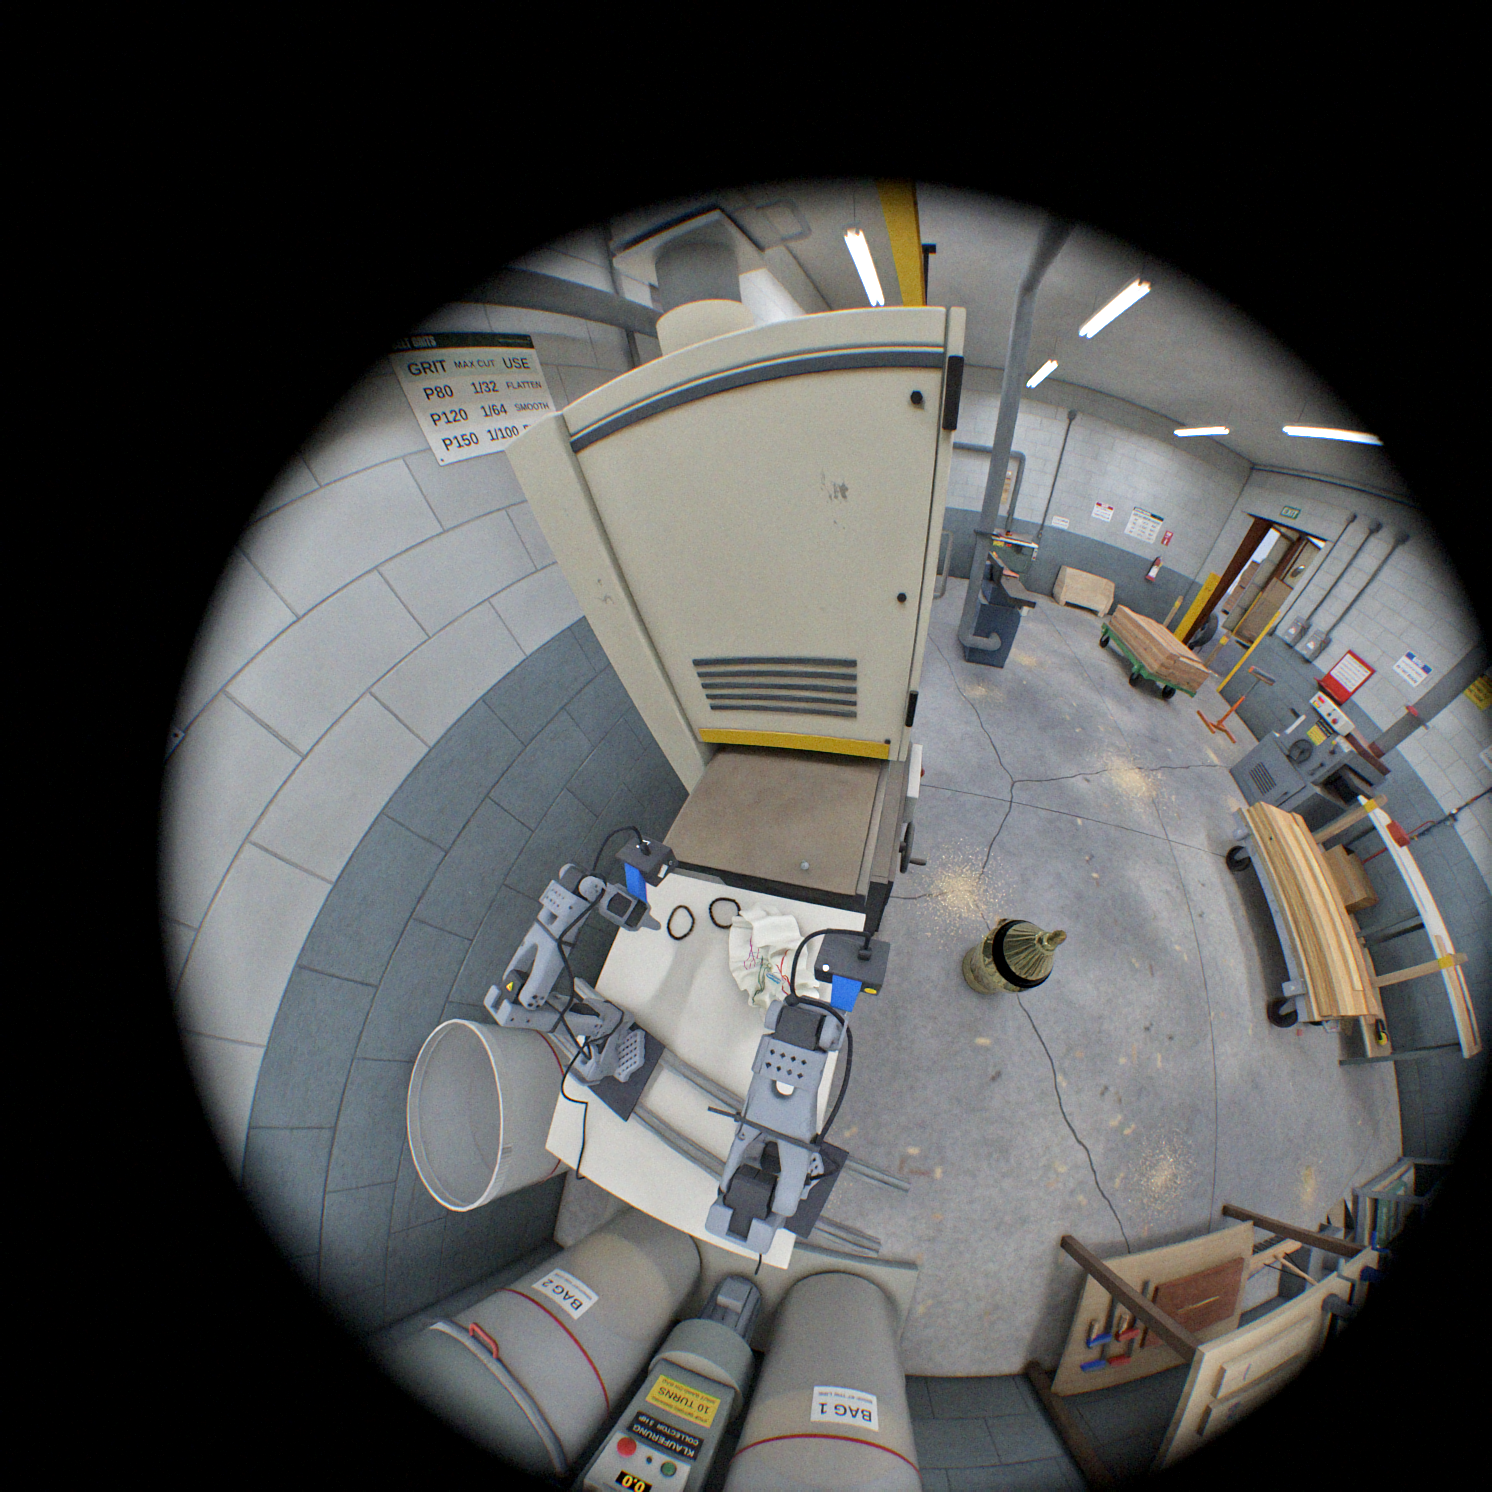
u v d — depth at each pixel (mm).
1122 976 1246
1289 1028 908
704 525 287
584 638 794
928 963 1359
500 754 639
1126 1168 812
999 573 1825
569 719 845
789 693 531
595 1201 820
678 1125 373
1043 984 1272
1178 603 2193
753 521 283
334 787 243
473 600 418
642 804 1318
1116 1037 1110
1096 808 1765
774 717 588
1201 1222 574
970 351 1294
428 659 373
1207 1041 1010
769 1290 664
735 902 547
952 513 3581
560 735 828
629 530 286
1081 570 3678
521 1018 220
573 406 128
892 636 402
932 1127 1022
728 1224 141
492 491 311
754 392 150
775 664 481
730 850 594
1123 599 3768
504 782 671
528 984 226
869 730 572
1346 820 815
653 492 244
